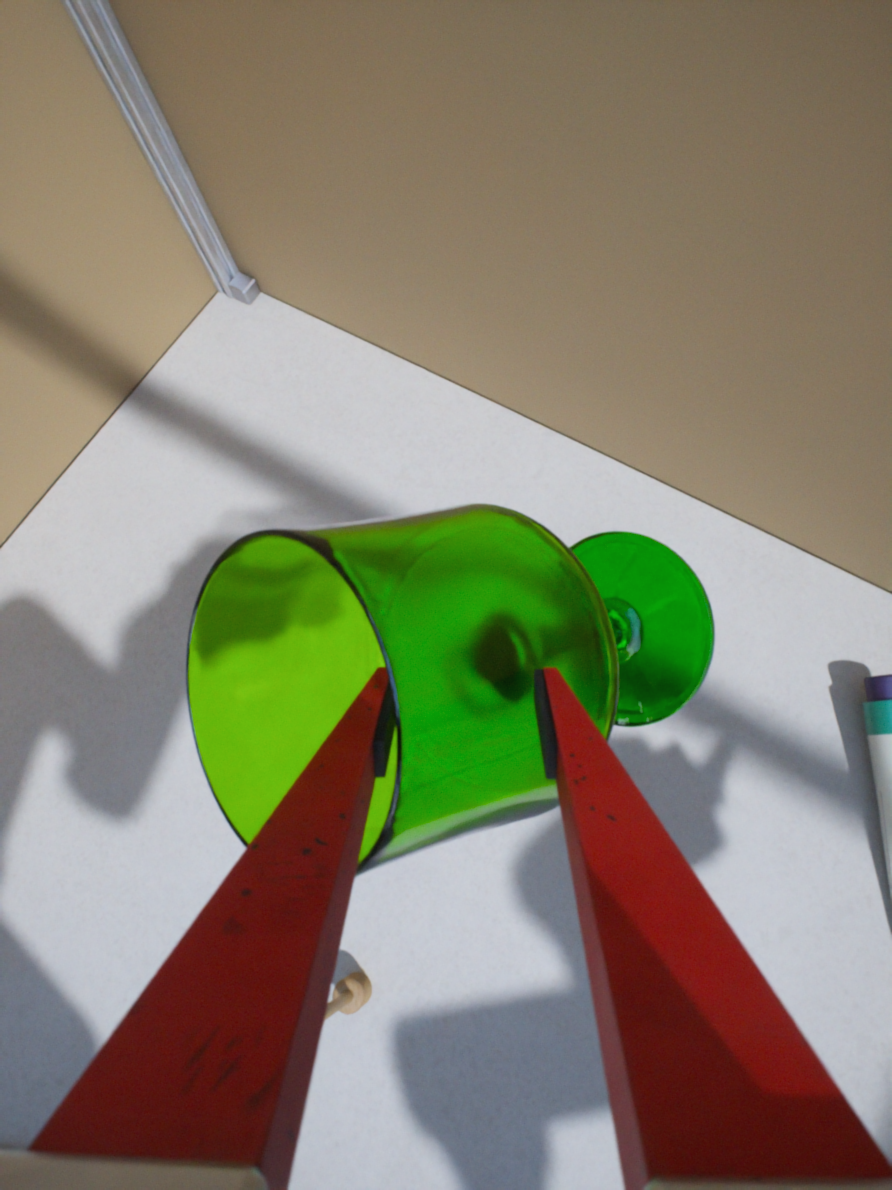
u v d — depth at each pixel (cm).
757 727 49.7
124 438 63.4
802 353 38.3
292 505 59.4
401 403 61.7
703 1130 6.6
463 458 59.2
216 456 61.8
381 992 46.6
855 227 30.9
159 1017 7.9
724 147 31.1
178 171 56.1
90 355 59.4
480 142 38.4
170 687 55.1
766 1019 7.7
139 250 58.5
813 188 30.5
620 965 8.5
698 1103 6.9
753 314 38.0
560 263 42.8
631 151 33.9
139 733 54.2
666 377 46.1
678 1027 7.7
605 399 51.8
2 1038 47.9
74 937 49.7
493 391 59.5
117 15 45.7
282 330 65.7
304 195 51.1
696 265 37.4
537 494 57.5
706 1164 6.3
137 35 46.3
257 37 40.8
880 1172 6.2
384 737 13.8
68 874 51.2
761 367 40.8
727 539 54.6
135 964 48.7
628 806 11.4
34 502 61.8
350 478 59.7
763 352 39.8
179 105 50.2
